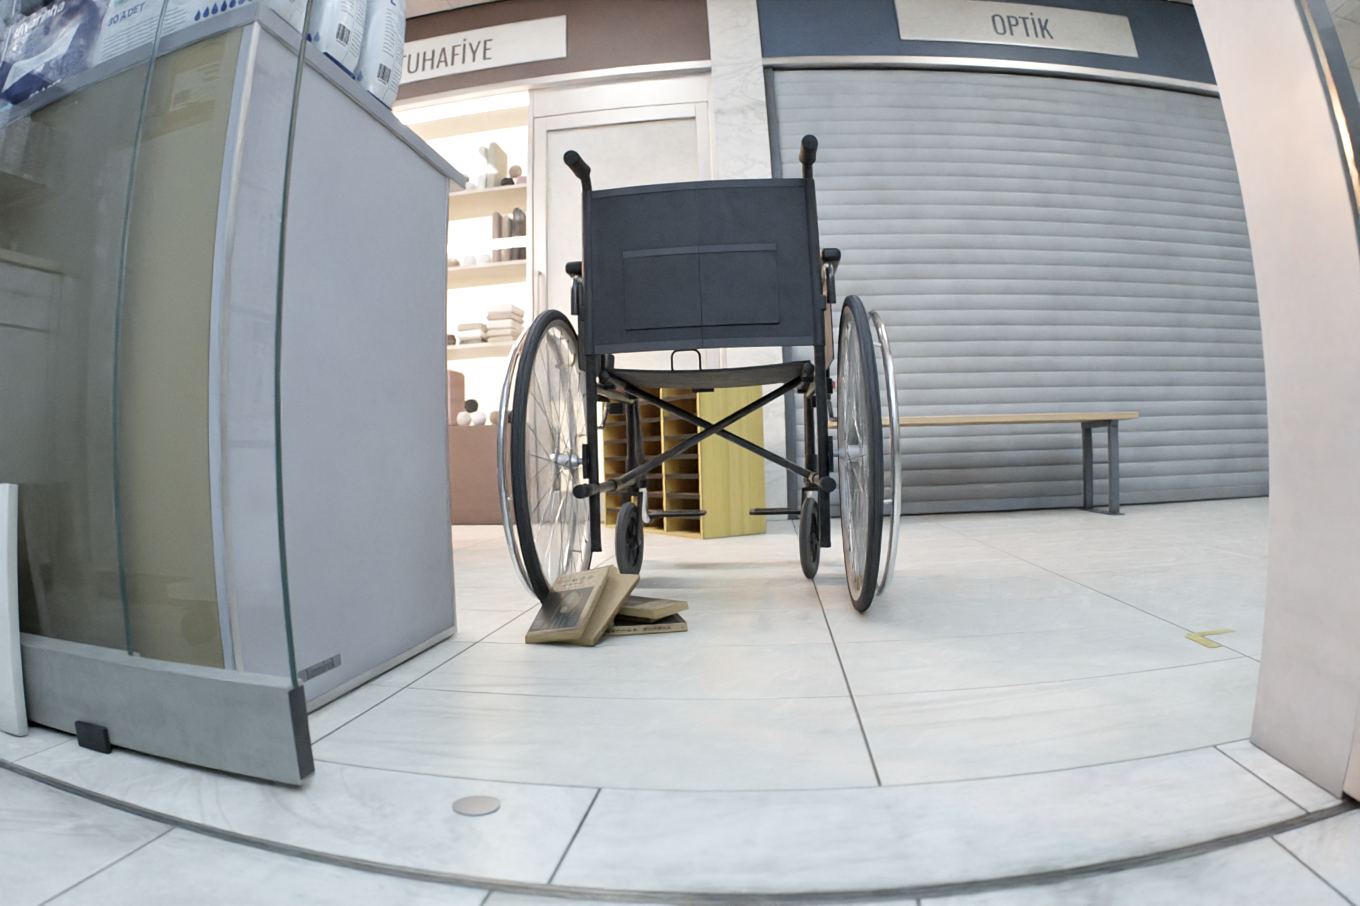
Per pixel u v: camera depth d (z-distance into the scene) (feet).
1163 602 4.345
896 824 1.975
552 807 2.221
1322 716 1.624
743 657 4.004
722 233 5.153
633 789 2.363
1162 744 2.198
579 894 1.691
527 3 13.113
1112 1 11.556
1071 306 11.963
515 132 14.931
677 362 12.979
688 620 5.010
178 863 1.637
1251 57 1.772
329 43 3.149
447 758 2.614
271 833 1.905
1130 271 11.787
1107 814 1.804
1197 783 1.848
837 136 12.500
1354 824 1.311
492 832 2.037
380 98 3.720
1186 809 1.711
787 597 5.676
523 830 2.057
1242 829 1.508
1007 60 11.913
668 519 10.697
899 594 5.522
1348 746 1.468
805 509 6.300
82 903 1.327
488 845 1.954
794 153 12.602
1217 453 11.556
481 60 13.187
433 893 1.672
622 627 4.635
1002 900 1.491
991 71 12.111
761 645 4.248
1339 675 1.568
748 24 12.489
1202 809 1.683
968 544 8.148
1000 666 3.440
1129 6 11.504
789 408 12.576
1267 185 1.862
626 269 5.252
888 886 1.642
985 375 12.193
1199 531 7.603
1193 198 11.557
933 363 12.312
